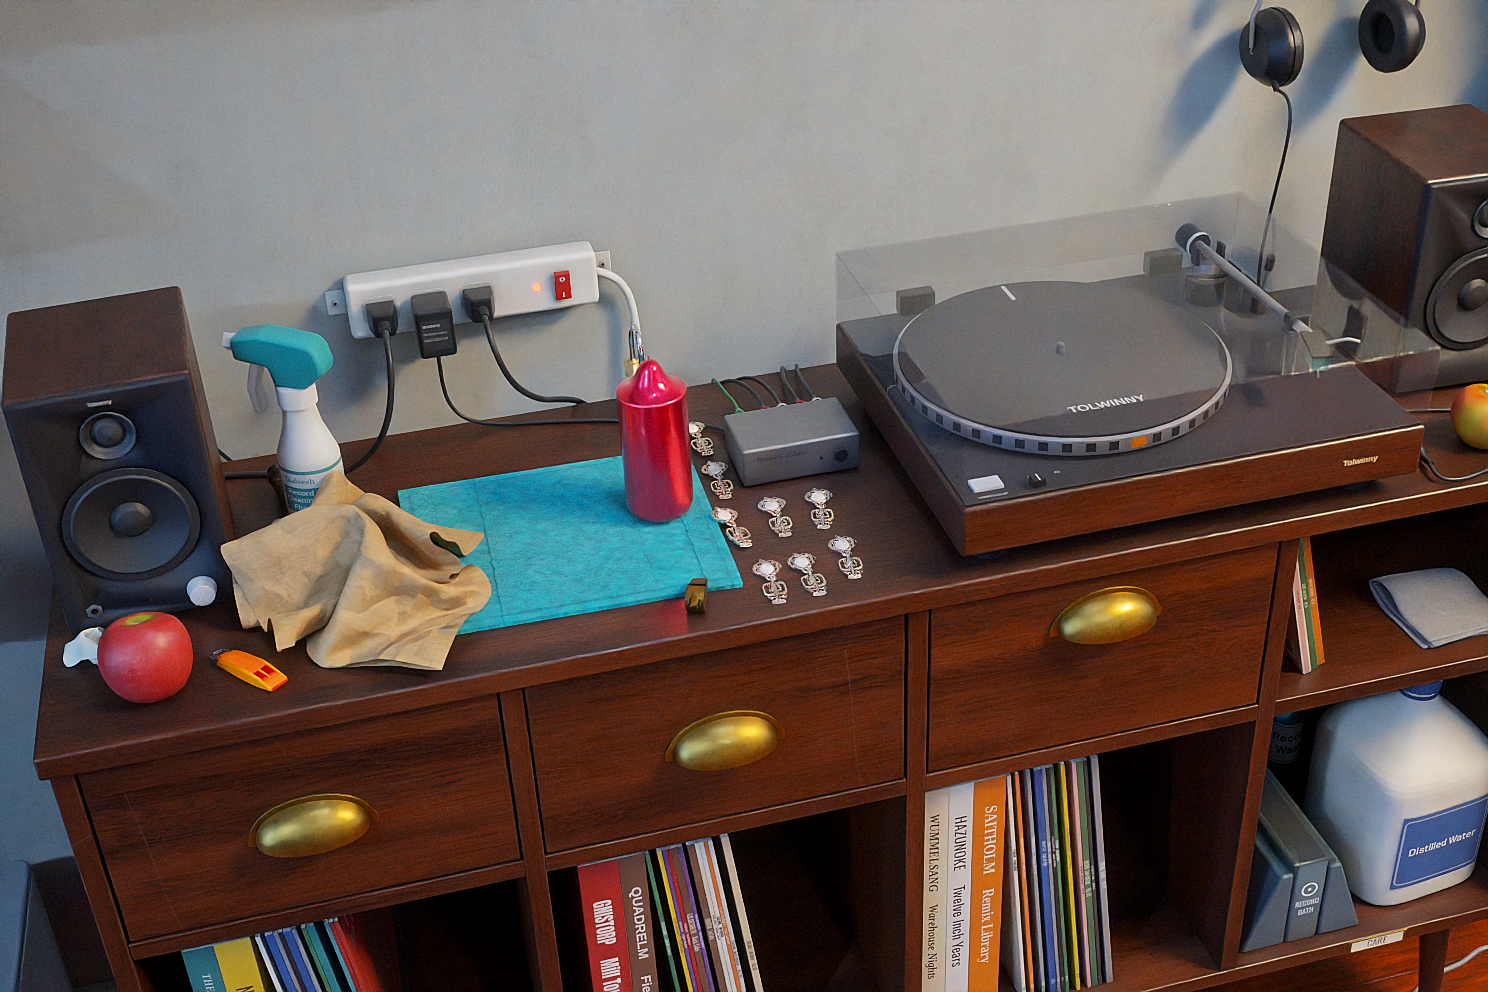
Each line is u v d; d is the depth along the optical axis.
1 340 1.618
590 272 1.697
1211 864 1.819
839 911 1.937
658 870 1.650
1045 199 1.825
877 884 1.767
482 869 1.514
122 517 1.419
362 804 1.443
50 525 1.402
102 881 1.416
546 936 1.572
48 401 1.352
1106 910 1.779
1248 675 1.634
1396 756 1.836
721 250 1.759
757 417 1.643
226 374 1.691
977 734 1.584
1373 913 1.905
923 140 1.755
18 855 1.910
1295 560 1.574
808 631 1.464
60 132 1.538
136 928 1.451
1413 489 1.572
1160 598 1.557
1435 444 1.633
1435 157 1.635
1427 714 1.845
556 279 1.683
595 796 1.506
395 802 1.454
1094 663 1.576
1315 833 1.868
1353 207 1.722
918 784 1.595
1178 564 1.542
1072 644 1.558
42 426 1.360
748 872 1.991
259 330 1.473
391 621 1.443
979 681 1.552
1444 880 1.915
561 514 1.583
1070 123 1.787
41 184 1.557
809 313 1.821
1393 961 2.130
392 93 1.595
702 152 1.701
